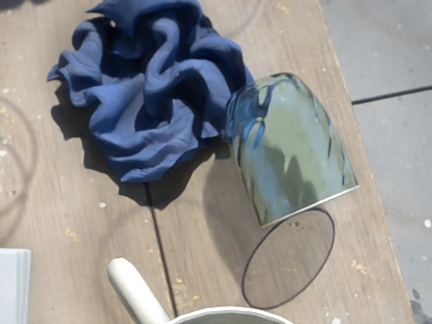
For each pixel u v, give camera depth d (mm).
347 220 579
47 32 611
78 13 615
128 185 584
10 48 608
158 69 564
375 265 572
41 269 570
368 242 575
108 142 568
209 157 588
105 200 581
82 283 568
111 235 576
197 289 567
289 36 611
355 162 588
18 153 589
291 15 615
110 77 599
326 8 1562
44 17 614
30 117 595
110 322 562
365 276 570
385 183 1482
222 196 582
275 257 572
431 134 1505
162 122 579
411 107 1517
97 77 577
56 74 599
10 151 589
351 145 591
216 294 566
